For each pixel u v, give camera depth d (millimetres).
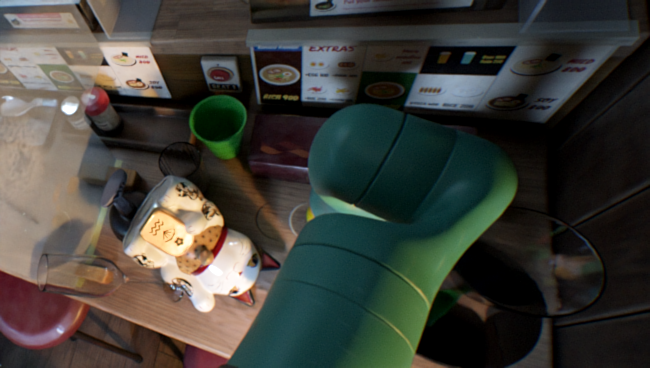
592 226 428
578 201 457
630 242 373
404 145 252
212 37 597
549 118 518
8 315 1094
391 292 208
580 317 425
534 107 503
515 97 499
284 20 553
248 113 733
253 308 603
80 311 1026
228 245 572
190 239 559
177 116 786
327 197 317
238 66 627
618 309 375
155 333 1480
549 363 455
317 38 526
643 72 388
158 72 718
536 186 520
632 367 349
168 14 653
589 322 419
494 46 445
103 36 697
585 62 426
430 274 218
